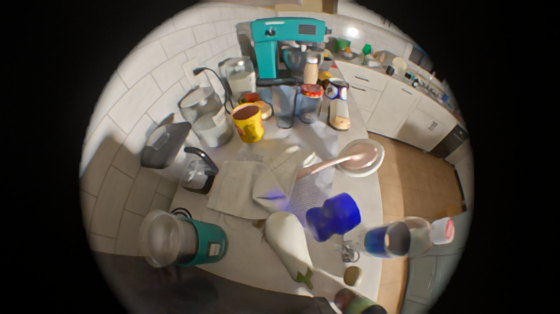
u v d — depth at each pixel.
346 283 0.210
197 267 0.248
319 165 0.305
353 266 0.227
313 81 0.440
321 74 0.496
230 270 0.264
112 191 0.147
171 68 0.213
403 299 0.689
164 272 0.152
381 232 0.183
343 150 0.338
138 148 0.206
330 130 0.420
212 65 0.366
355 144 0.320
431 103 0.717
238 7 0.286
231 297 0.162
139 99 0.167
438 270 0.423
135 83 0.137
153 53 0.136
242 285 0.226
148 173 0.248
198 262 0.184
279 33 0.340
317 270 0.255
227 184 0.348
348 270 0.226
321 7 0.580
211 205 0.325
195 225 0.194
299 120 0.447
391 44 0.671
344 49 0.847
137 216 0.217
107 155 0.127
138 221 0.219
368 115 1.284
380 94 0.985
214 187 0.345
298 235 0.229
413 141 1.318
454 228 0.401
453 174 1.211
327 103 0.494
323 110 0.471
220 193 0.341
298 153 0.373
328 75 0.519
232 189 0.343
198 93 0.288
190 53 0.245
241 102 0.438
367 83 0.939
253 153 0.394
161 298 0.086
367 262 0.248
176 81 0.252
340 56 0.924
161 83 0.208
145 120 0.205
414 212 1.088
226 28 0.320
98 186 0.111
